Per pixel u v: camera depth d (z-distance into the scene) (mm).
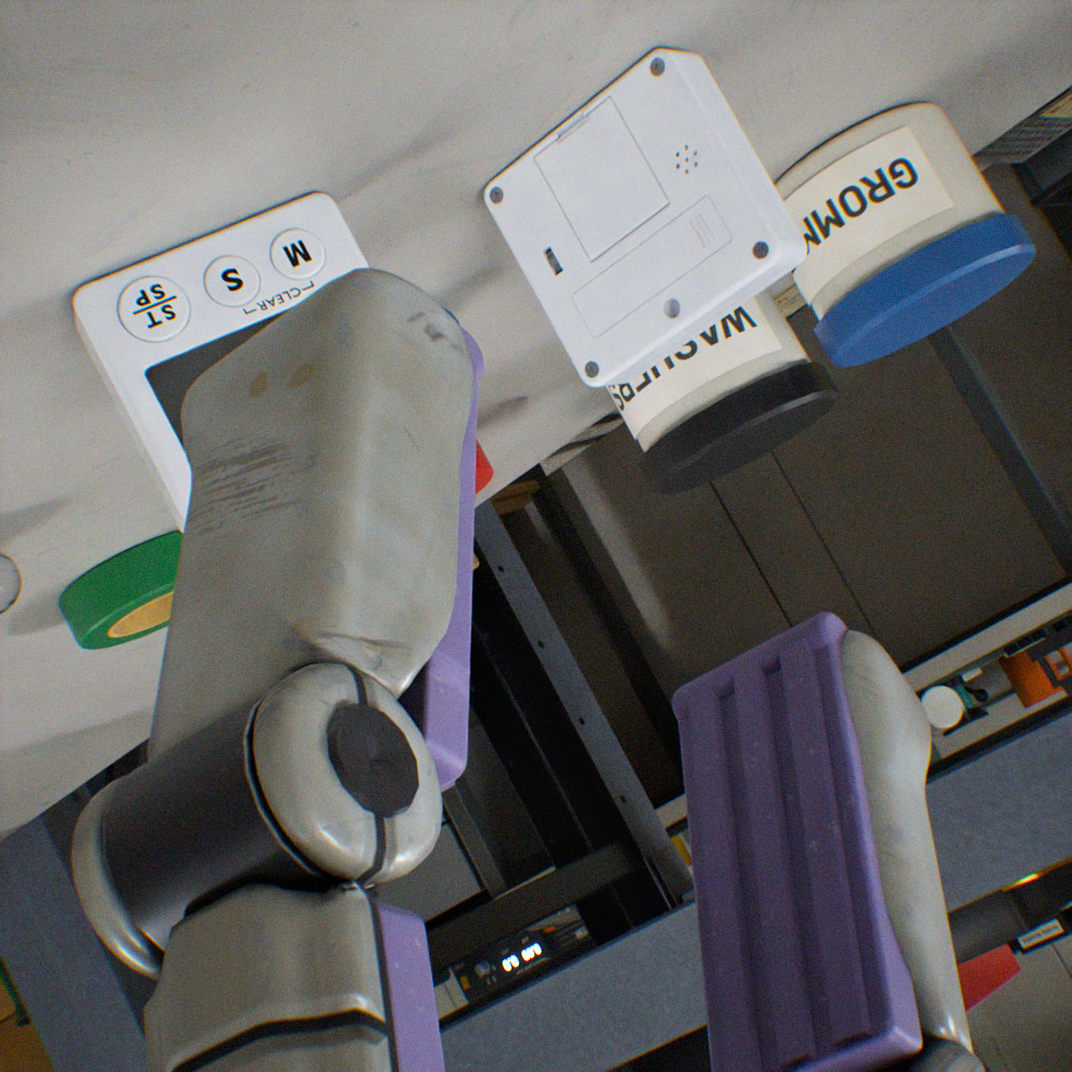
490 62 526
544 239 594
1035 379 3690
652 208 575
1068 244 3554
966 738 3809
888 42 663
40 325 543
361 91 504
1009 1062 3910
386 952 107
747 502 4042
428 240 624
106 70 436
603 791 1881
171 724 118
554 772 1855
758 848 156
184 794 111
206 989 108
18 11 399
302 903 107
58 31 413
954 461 3795
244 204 533
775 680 164
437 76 518
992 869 1026
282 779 107
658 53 568
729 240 564
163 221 519
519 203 597
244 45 454
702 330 589
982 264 714
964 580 3818
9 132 441
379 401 130
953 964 153
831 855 151
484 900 4269
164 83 453
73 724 1026
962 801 1030
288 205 543
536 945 4099
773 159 718
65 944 1400
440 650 123
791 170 734
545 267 595
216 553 126
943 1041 147
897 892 150
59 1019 1414
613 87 576
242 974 106
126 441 663
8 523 683
